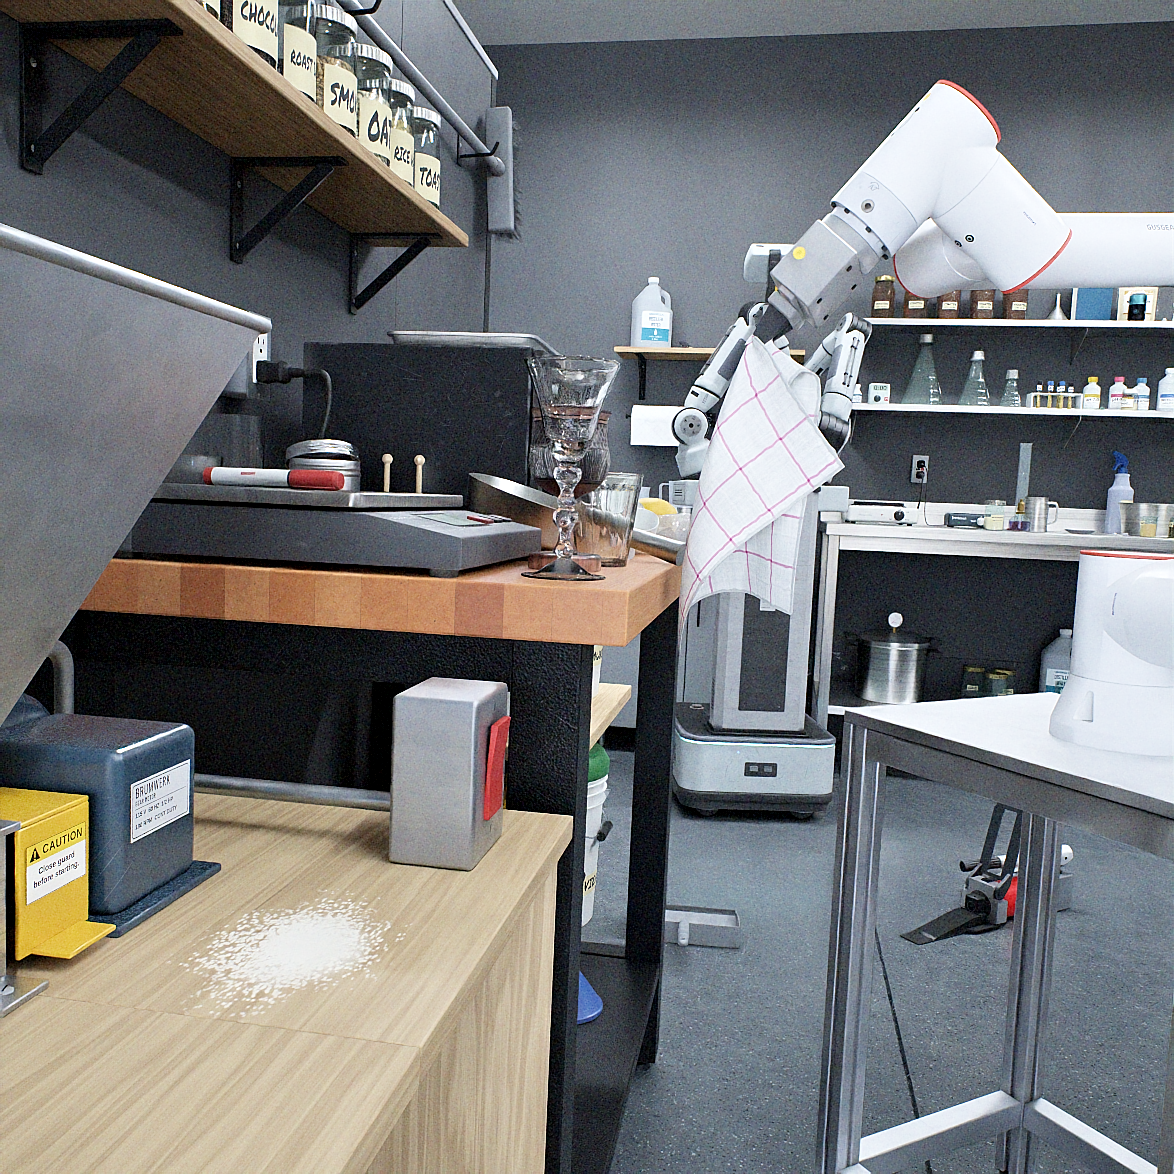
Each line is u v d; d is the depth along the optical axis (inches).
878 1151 54.43
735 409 41.01
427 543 33.87
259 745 59.96
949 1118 57.67
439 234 67.10
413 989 21.09
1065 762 42.66
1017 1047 60.10
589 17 160.96
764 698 127.16
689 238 169.44
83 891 22.76
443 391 54.60
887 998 83.15
